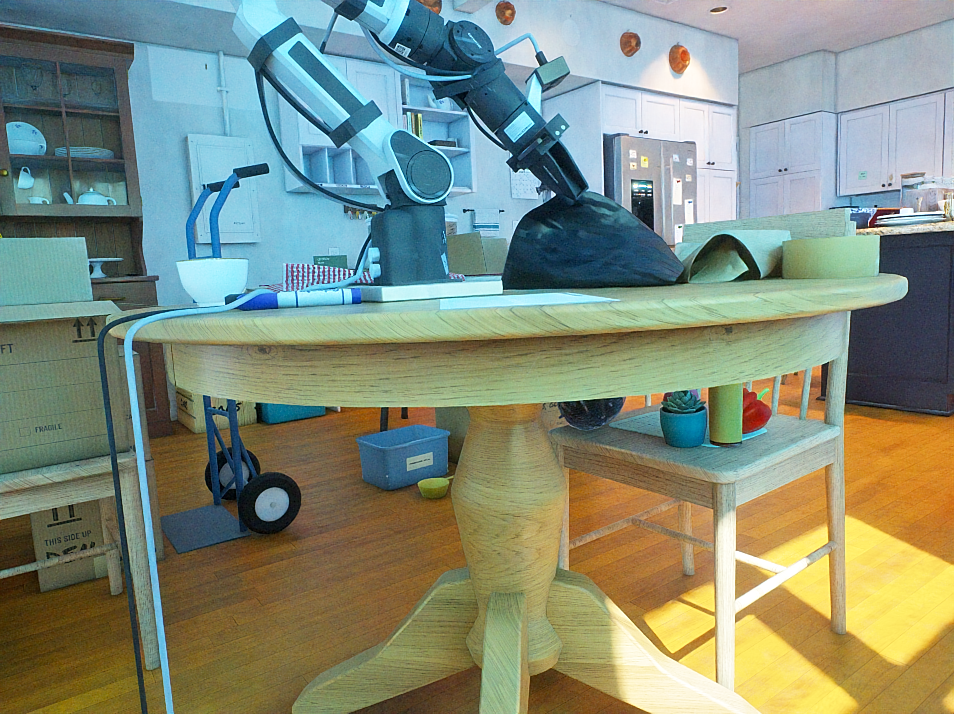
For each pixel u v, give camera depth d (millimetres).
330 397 591
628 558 1777
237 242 4007
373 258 765
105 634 1517
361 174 4445
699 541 1373
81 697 1286
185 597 1679
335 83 709
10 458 1239
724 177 5930
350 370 580
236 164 3965
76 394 1296
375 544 1954
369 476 2523
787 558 1730
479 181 5132
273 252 4236
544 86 812
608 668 1043
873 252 772
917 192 3466
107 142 3640
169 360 783
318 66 700
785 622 1427
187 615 1587
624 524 1496
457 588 1066
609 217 852
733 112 5934
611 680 1044
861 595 1524
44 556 1742
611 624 1032
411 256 761
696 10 5123
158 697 1274
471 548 1018
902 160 6046
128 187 3430
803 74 6409
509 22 4369
